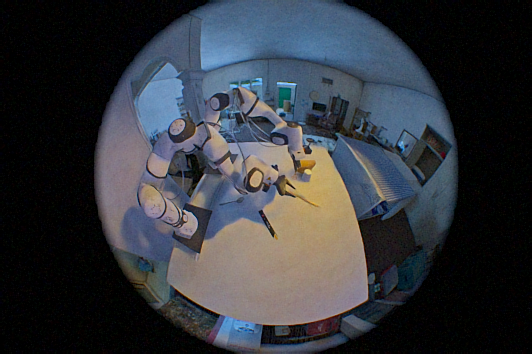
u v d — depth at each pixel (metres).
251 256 0.383
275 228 0.507
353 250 0.358
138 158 0.309
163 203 0.199
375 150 0.973
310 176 0.737
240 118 4.189
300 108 4.114
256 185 0.406
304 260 0.370
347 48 0.696
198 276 0.228
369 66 0.919
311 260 0.365
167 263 0.418
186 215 0.371
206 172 0.752
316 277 0.290
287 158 0.962
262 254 0.397
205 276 0.243
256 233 0.481
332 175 0.814
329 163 0.935
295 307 0.170
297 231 0.493
